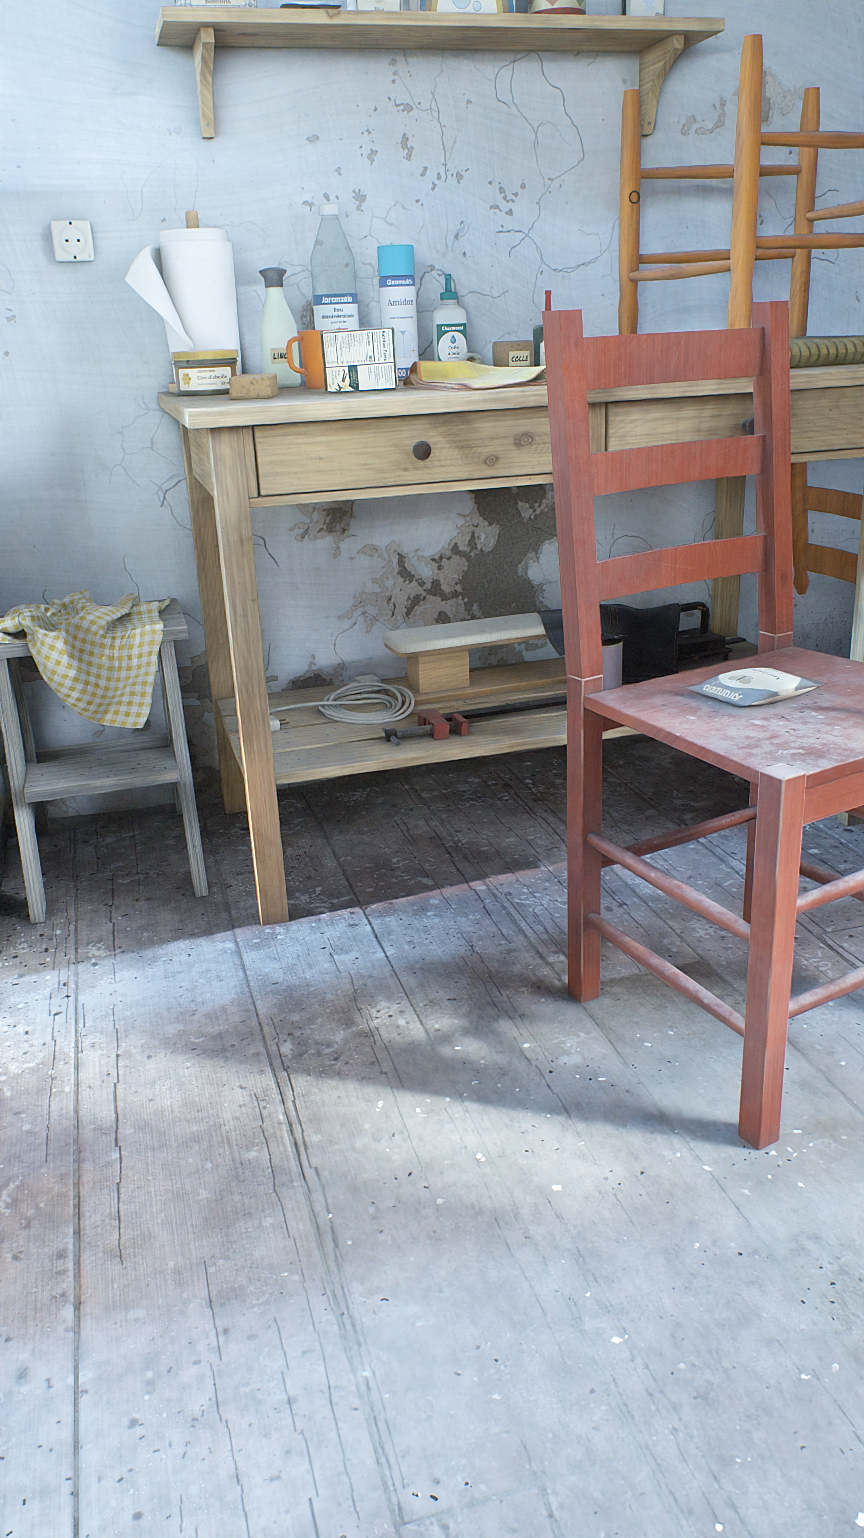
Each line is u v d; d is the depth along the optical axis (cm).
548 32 196.4
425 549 234.5
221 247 193.1
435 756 191.0
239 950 181.8
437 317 211.1
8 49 188.3
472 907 191.5
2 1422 103.8
